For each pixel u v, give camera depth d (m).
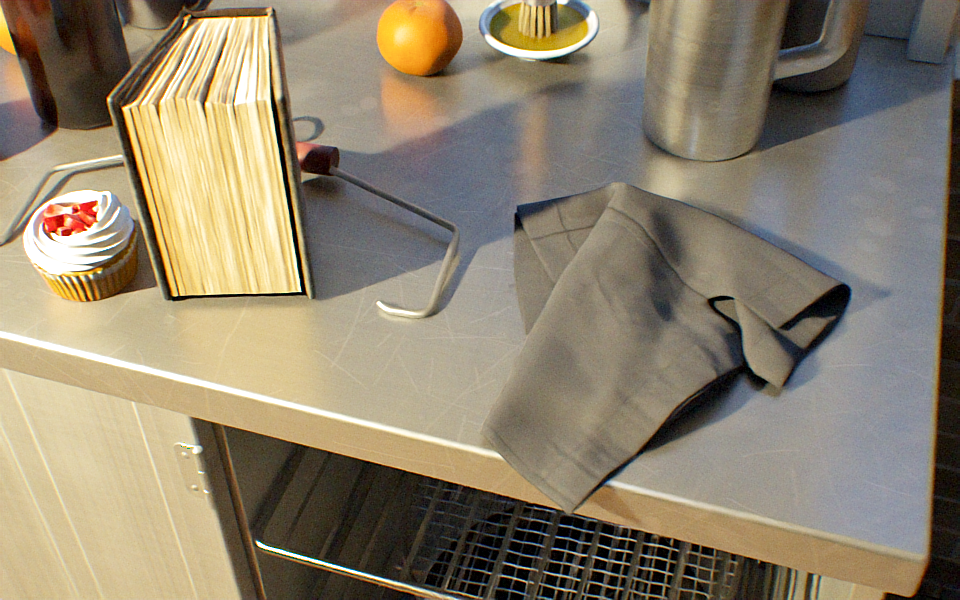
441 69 0.883
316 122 0.852
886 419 0.643
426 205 0.782
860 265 0.731
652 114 0.809
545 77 0.887
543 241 0.744
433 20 0.857
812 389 0.659
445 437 0.640
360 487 1.081
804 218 0.764
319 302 0.718
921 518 0.596
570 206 0.757
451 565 0.817
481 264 0.739
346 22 0.949
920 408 0.648
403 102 0.867
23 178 0.812
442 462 0.649
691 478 0.617
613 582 1.179
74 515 0.862
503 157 0.817
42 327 0.707
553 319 0.680
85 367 0.698
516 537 1.225
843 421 0.643
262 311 0.713
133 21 0.944
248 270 0.702
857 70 0.885
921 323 0.694
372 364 0.680
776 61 0.779
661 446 0.633
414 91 0.877
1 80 0.899
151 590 0.905
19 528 0.905
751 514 0.600
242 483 0.812
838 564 0.601
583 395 0.644
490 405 0.656
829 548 0.595
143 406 0.734
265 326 0.704
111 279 0.714
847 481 0.614
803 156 0.811
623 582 1.180
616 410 0.637
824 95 0.863
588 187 0.792
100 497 0.831
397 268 0.738
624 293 0.691
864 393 0.657
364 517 1.113
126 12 0.939
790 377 0.666
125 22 0.956
